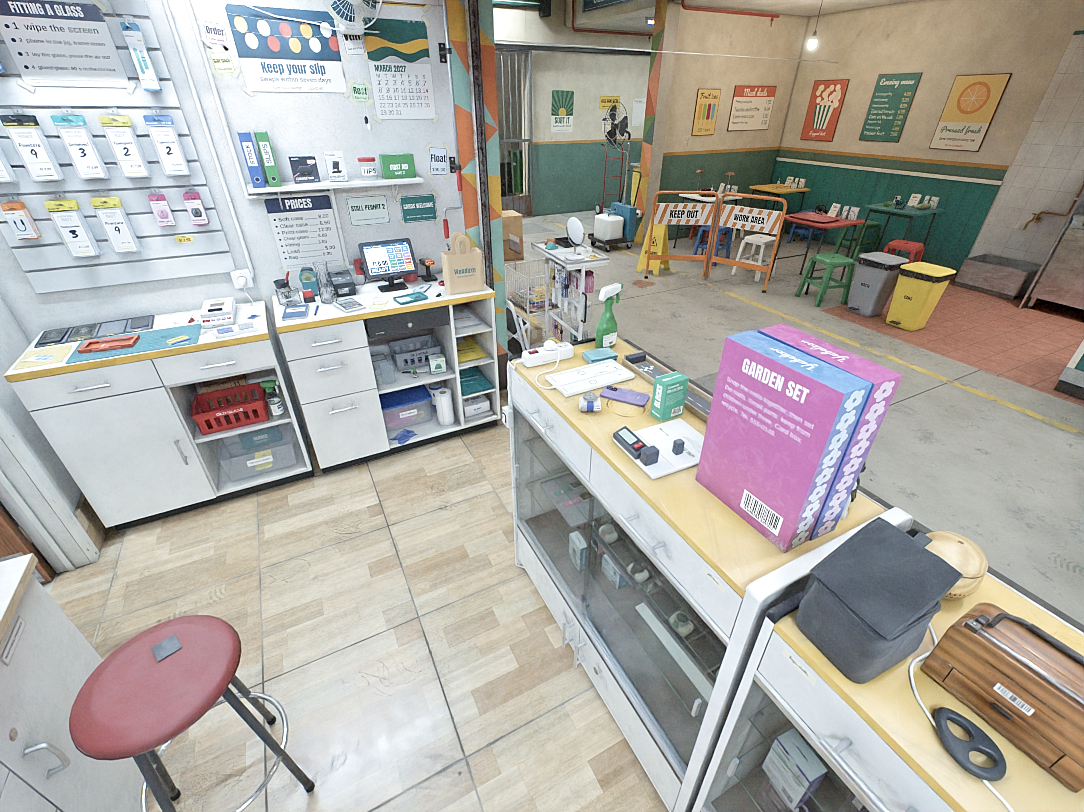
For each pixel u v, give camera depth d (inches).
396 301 99.46
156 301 94.43
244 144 84.53
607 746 63.98
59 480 86.04
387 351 119.98
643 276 233.25
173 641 48.66
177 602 82.05
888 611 27.28
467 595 83.20
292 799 59.20
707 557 38.00
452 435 121.63
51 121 77.02
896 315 180.85
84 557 87.80
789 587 35.34
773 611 33.42
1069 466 113.26
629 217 264.86
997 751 26.17
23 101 74.81
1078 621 79.84
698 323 184.51
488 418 122.25
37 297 86.42
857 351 164.30
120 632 77.52
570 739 64.66
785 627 32.82
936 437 122.68
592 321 185.90
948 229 233.62
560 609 72.66
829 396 31.47
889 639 26.52
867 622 27.62
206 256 94.05
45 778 43.12
